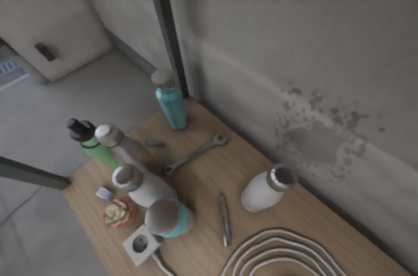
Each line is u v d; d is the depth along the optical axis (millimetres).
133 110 930
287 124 441
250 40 358
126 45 974
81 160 806
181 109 525
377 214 420
